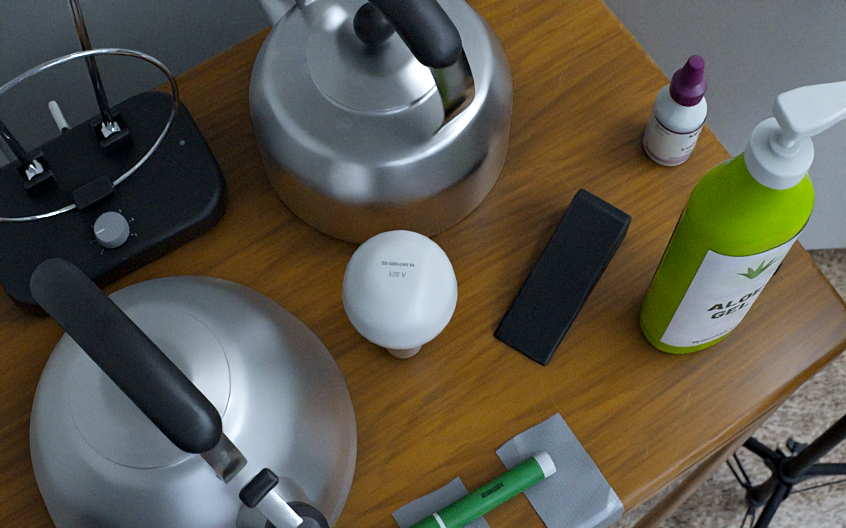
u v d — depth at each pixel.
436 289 0.641
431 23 0.624
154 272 0.776
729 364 0.743
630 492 0.712
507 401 0.737
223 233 0.786
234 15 1.167
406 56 0.702
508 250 0.778
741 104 1.369
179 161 0.774
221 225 0.788
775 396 0.735
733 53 1.263
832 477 1.777
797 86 1.331
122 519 0.610
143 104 0.793
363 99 0.697
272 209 0.792
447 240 0.781
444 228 0.775
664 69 1.293
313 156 0.707
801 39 1.236
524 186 0.796
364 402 0.738
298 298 0.767
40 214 0.747
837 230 1.731
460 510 0.693
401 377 0.744
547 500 0.711
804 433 1.807
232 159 0.808
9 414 0.737
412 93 0.699
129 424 0.591
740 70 1.297
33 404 0.669
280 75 0.720
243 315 0.653
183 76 0.836
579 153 0.805
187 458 0.599
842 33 1.224
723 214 0.576
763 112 1.388
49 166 0.775
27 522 0.709
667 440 0.724
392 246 0.644
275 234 0.785
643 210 0.788
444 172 0.714
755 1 1.169
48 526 0.708
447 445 0.726
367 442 0.728
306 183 0.723
